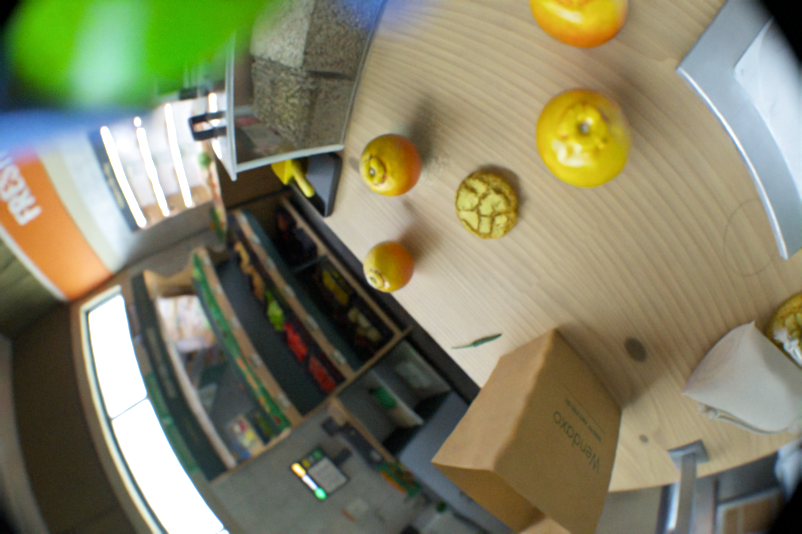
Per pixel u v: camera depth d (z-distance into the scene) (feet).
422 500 4.654
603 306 0.630
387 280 1.085
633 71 0.281
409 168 0.806
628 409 0.621
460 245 0.984
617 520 1.674
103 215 4.034
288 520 3.789
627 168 0.427
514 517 0.589
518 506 0.624
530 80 0.505
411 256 1.144
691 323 0.376
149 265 6.336
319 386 6.440
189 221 7.274
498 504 0.625
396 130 0.932
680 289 0.396
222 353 5.847
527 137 0.607
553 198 0.637
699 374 0.318
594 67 0.355
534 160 0.627
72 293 3.778
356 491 4.875
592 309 0.665
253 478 4.215
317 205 1.594
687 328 0.390
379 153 0.782
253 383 5.479
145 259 6.370
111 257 4.974
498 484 0.683
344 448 5.101
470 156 0.776
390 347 6.077
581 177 0.414
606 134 0.311
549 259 0.730
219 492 3.579
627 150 0.316
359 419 6.219
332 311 8.110
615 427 0.589
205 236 8.045
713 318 0.304
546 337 0.795
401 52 0.719
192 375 4.861
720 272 0.269
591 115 0.313
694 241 0.328
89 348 3.786
